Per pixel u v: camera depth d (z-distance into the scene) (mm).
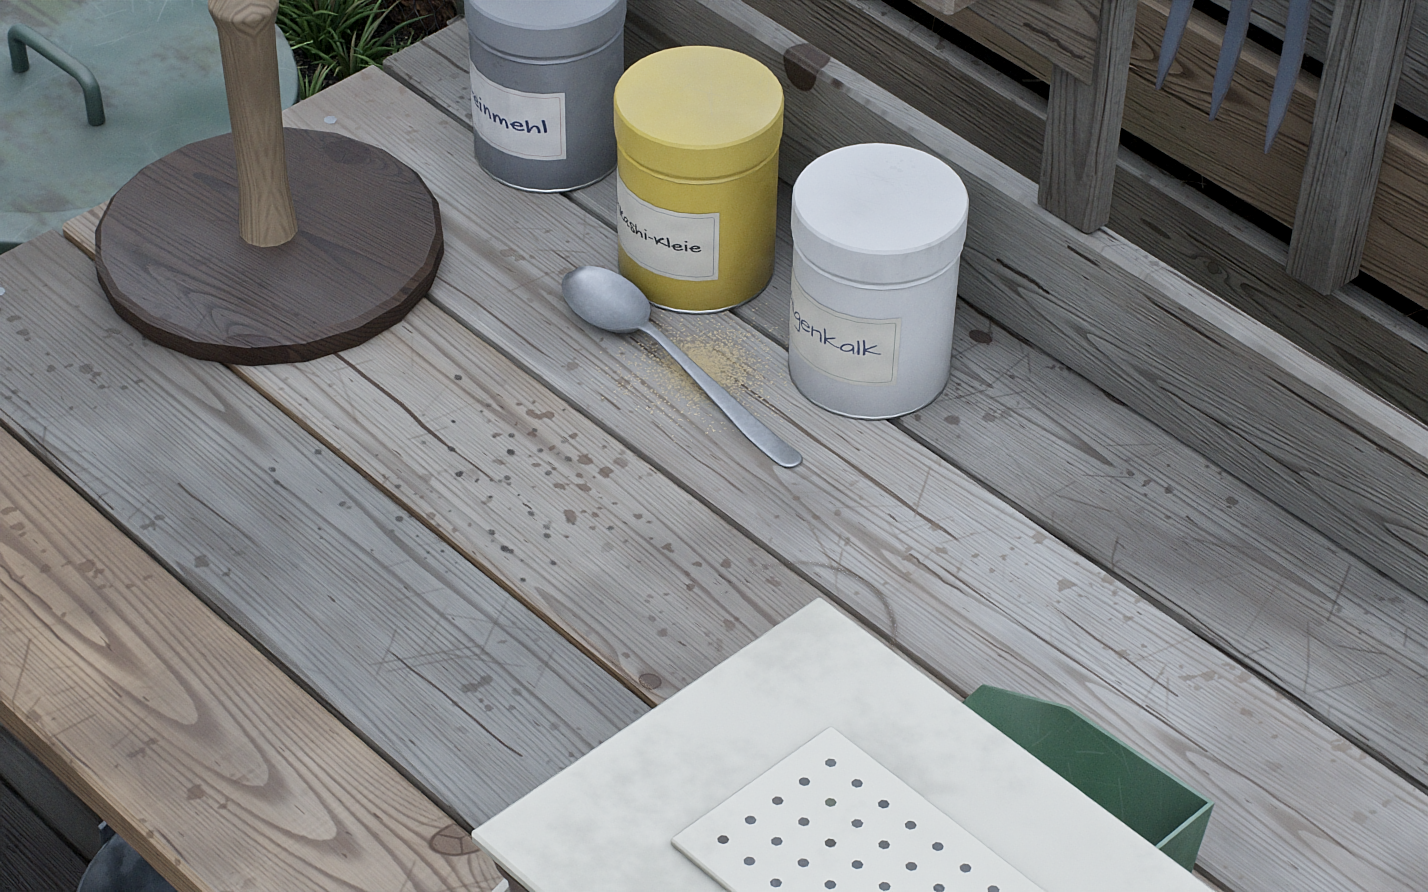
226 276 1804
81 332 1798
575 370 1779
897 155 1721
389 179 1869
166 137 2029
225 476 1715
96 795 1562
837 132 1833
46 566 1665
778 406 1760
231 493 1706
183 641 1627
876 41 2470
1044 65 2334
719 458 1729
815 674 1338
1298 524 1697
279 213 1812
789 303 1823
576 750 1577
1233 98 2201
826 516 1697
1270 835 1542
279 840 1533
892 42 2456
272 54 1738
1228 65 1540
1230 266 2291
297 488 1709
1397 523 1638
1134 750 1485
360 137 1930
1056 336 1774
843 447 1736
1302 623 1644
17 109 2049
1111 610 1650
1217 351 1677
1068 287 1744
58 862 2264
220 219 1841
